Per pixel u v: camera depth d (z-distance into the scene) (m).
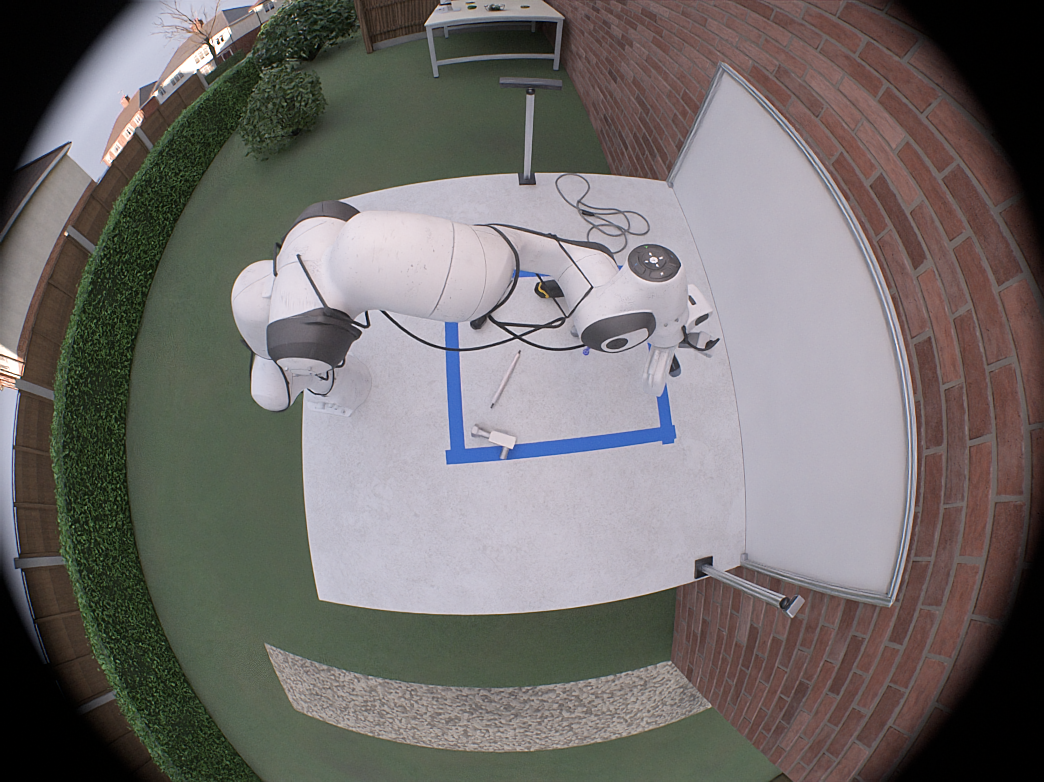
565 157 1.993
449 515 0.827
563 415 0.885
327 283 0.295
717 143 0.709
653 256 0.395
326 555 0.791
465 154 1.996
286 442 1.562
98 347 1.052
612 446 0.868
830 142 0.328
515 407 0.889
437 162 1.979
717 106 0.619
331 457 0.854
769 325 0.708
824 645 0.360
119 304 1.348
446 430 0.875
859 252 0.342
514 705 1.264
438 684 1.282
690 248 1.010
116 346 1.383
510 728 1.212
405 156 2.005
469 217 1.022
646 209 1.043
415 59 2.520
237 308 0.312
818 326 0.523
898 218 0.218
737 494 0.835
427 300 0.313
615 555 0.805
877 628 0.190
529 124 0.806
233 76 1.640
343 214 0.326
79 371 0.730
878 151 0.178
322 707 1.164
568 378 0.907
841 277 0.418
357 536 0.808
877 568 0.258
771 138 0.475
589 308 0.449
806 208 0.464
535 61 2.432
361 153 2.037
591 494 0.841
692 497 0.836
